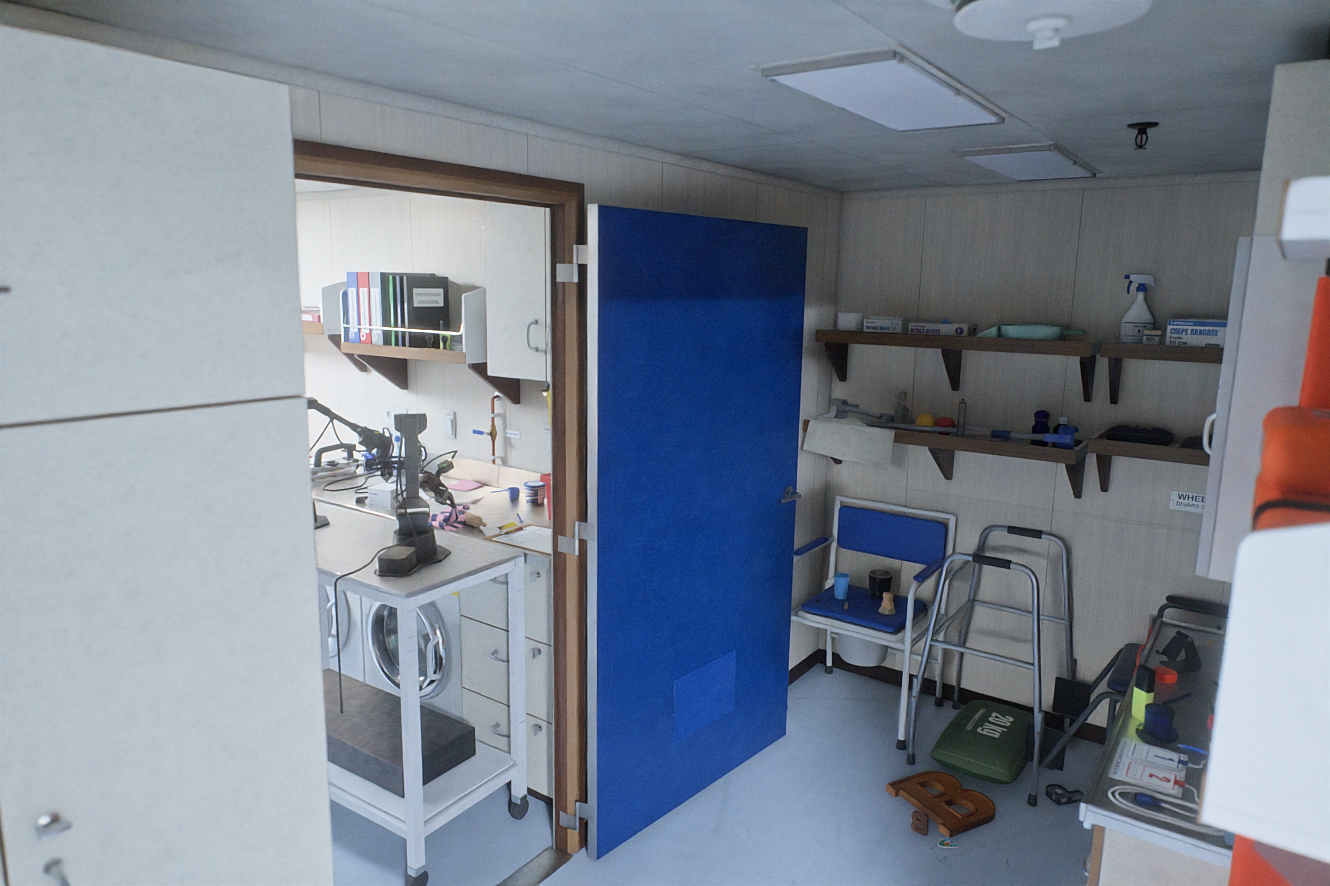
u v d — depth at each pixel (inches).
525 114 85.44
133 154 40.82
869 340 139.92
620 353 98.27
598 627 101.34
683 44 59.59
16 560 38.85
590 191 97.37
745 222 112.51
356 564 103.19
